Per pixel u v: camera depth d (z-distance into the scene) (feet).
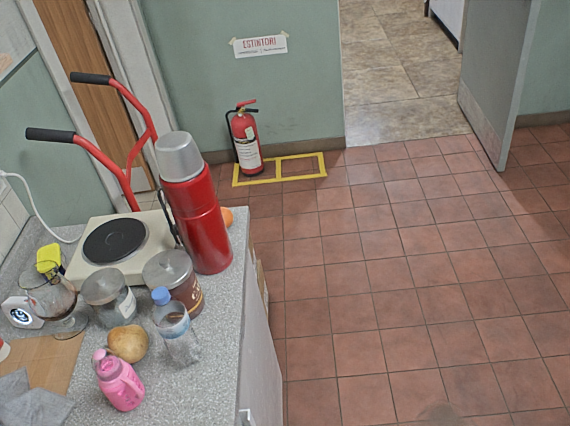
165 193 3.066
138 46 7.682
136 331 3.012
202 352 3.026
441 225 7.772
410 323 6.404
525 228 7.487
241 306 3.281
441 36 13.757
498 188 8.306
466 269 7.001
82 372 3.015
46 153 4.525
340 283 7.093
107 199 5.765
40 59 4.587
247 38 8.271
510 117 7.849
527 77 8.920
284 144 9.741
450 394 5.578
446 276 6.947
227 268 3.571
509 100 7.733
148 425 2.689
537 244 7.201
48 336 3.256
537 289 6.567
